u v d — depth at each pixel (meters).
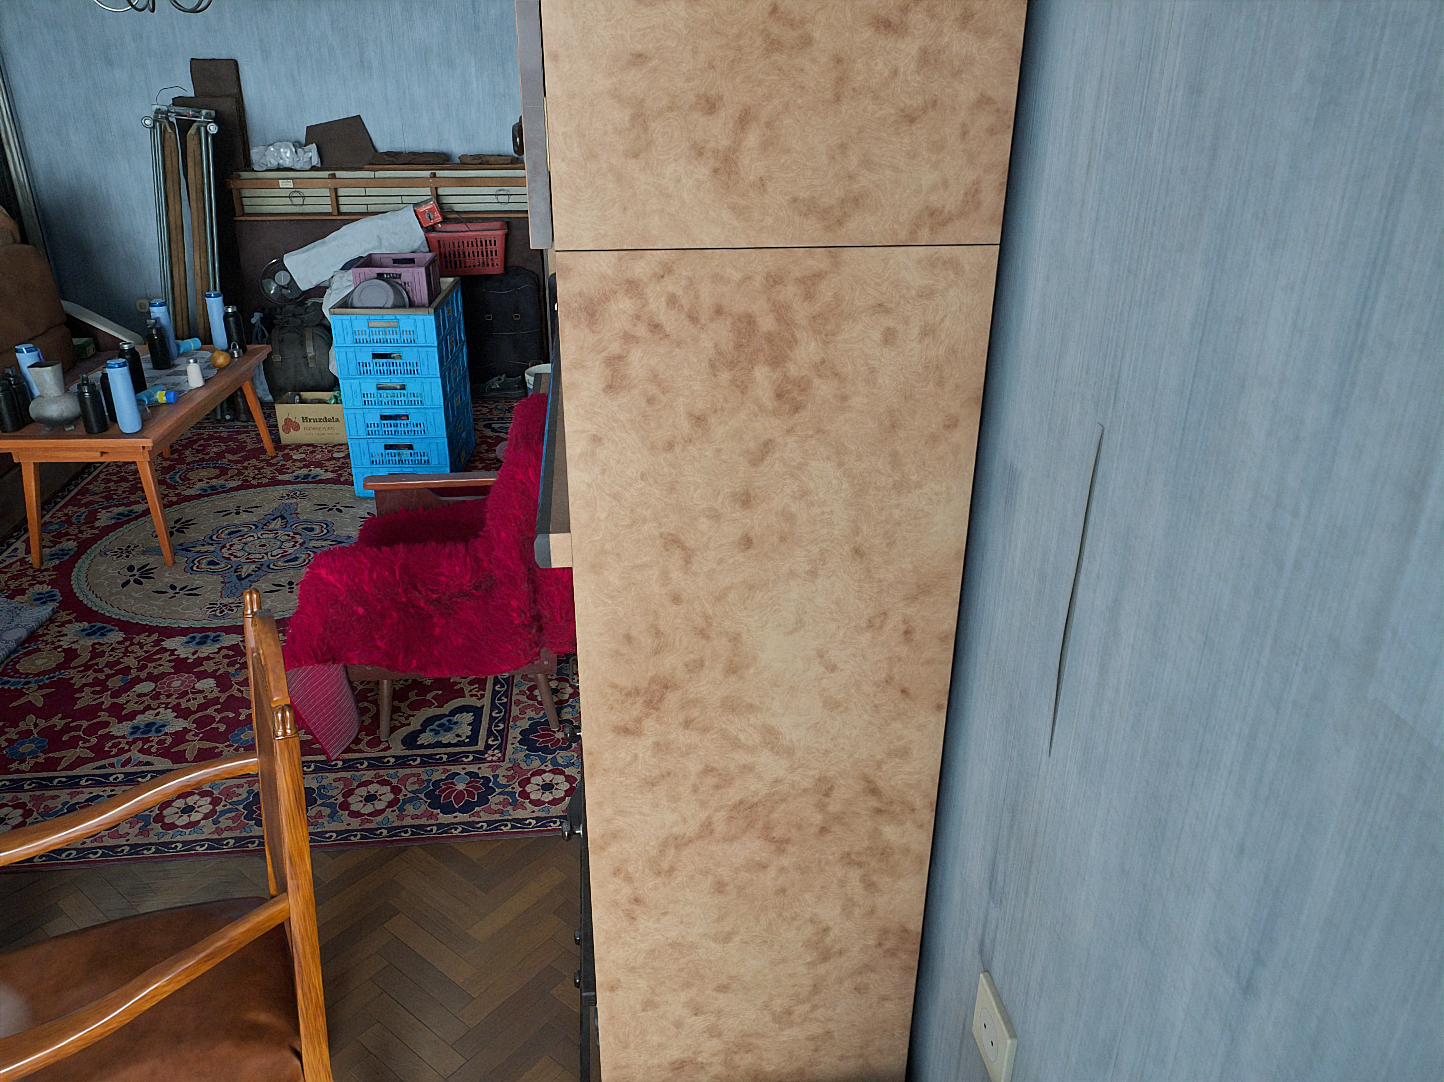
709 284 0.926
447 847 2.576
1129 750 0.785
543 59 0.874
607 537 1.015
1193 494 0.685
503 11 5.968
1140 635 0.761
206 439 5.140
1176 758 0.720
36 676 3.240
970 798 1.140
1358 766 0.544
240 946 1.413
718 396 0.969
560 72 0.843
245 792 2.749
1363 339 0.528
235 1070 1.515
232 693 3.161
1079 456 0.846
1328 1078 0.578
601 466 0.984
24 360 3.792
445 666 2.702
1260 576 0.619
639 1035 1.294
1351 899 0.554
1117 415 0.782
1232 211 0.631
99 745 2.928
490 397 5.761
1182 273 0.687
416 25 5.950
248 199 5.815
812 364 0.966
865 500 1.028
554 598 2.624
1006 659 1.020
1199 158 0.663
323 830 2.619
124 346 4.025
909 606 1.083
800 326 0.950
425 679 3.235
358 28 5.925
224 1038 1.532
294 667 2.552
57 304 4.722
